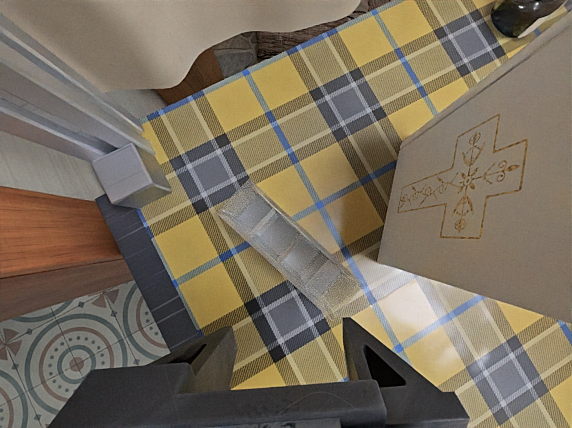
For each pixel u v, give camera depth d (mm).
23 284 172
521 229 97
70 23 160
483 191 122
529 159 101
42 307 275
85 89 162
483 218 117
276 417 59
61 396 915
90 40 175
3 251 140
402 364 94
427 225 162
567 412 227
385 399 83
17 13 150
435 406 80
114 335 945
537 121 101
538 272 87
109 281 334
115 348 941
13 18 152
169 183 227
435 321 228
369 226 234
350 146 240
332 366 219
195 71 824
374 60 251
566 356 232
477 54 258
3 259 138
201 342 102
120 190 189
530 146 102
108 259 224
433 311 229
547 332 233
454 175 147
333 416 60
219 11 213
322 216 232
